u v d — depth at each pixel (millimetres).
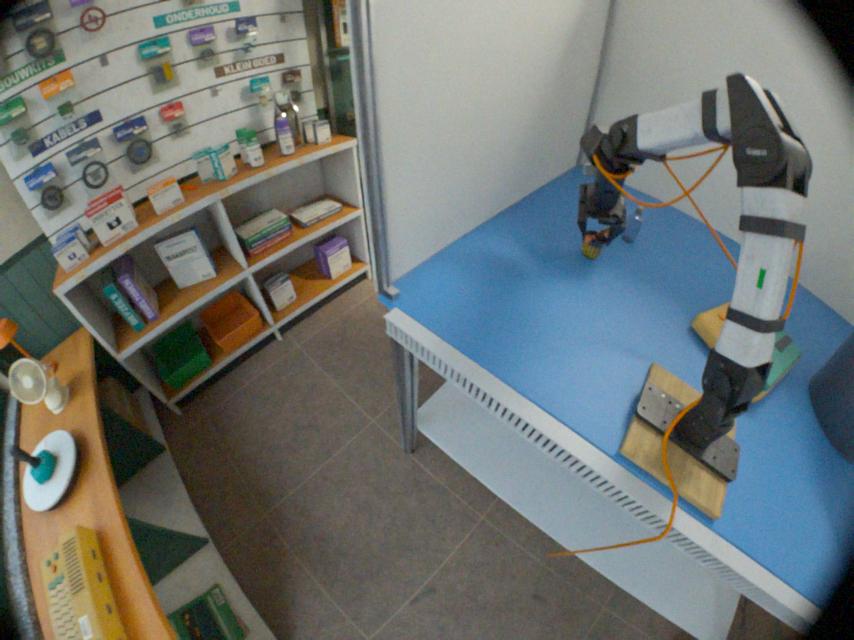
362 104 320
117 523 481
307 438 1228
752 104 156
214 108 981
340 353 1532
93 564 376
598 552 696
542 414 393
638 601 703
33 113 469
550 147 799
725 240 740
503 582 835
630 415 376
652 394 371
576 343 470
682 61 572
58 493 457
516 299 541
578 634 671
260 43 940
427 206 534
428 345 480
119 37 554
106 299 1013
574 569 832
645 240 697
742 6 330
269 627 719
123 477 924
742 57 426
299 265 1822
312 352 1538
